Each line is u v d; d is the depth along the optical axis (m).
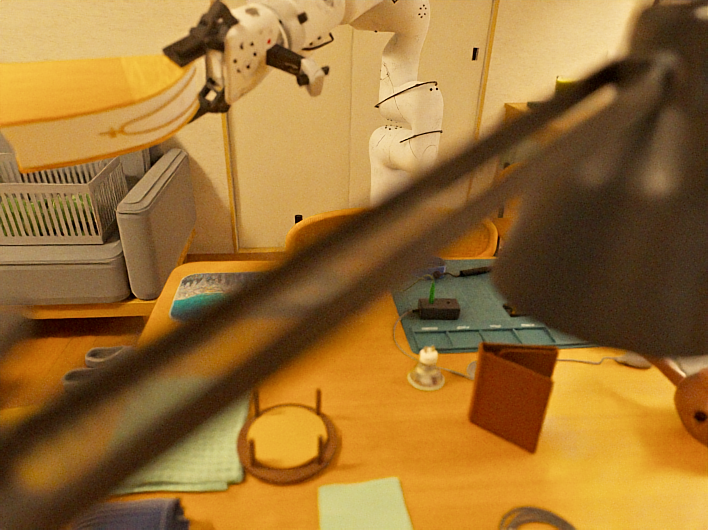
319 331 0.115
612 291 0.252
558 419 0.624
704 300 0.246
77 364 1.800
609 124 0.190
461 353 0.736
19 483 0.159
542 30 2.274
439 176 0.164
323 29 0.734
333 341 0.120
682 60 0.234
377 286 0.124
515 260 0.294
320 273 0.141
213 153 2.382
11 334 0.129
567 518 0.504
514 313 0.825
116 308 1.825
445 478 0.540
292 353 0.111
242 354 0.102
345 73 2.321
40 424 0.100
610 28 2.300
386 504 0.508
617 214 0.246
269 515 0.496
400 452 0.569
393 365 0.707
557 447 0.584
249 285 0.124
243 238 2.651
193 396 0.096
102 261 1.704
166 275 1.892
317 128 2.423
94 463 0.086
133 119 0.572
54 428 0.102
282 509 0.502
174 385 0.641
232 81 0.650
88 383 0.104
